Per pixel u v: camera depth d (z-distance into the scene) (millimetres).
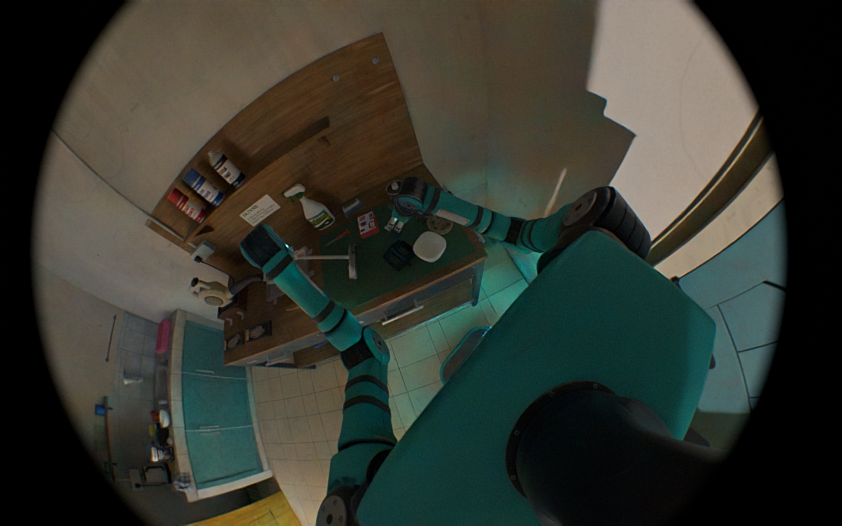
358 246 875
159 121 350
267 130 615
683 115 141
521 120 697
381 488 80
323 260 896
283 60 454
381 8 413
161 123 360
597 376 80
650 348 71
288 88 530
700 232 173
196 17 182
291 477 1029
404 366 1355
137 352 780
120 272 603
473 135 989
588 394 66
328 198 997
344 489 131
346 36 466
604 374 79
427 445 90
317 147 764
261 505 687
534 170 795
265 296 908
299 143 610
